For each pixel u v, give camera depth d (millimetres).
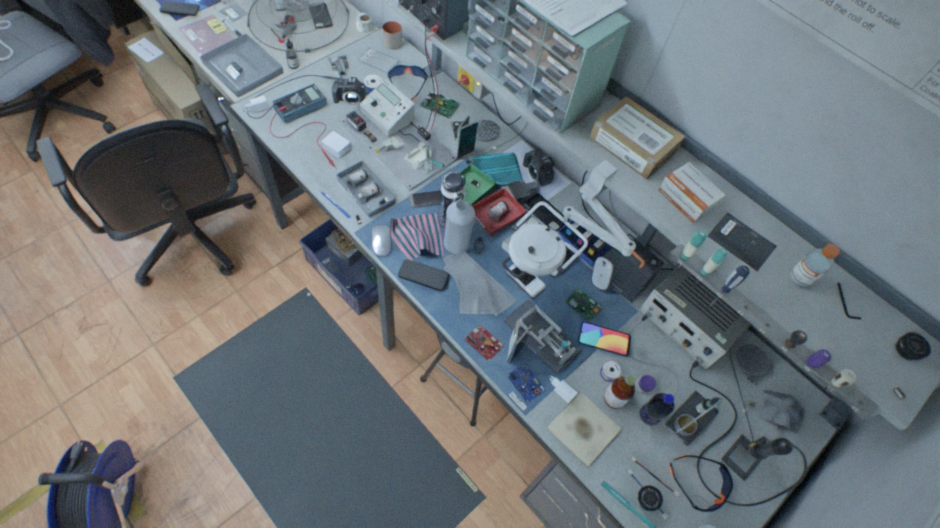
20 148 3073
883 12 1179
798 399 1811
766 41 1394
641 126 1663
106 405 2453
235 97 2341
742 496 1657
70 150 3087
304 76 2352
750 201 1644
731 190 1659
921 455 1332
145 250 2824
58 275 2730
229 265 2717
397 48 2467
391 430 2475
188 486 2319
